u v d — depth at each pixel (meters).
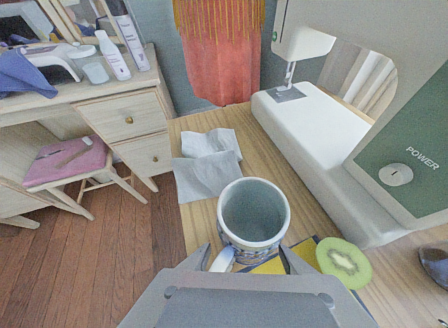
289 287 0.075
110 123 0.650
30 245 0.964
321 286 0.075
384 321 0.186
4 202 0.770
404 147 0.161
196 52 0.566
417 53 0.135
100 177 1.165
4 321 0.757
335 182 0.230
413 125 0.150
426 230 0.244
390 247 0.232
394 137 0.167
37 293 0.818
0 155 0.705
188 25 0.518
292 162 0.307
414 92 0.144
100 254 0.916
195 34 0.498
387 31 0.149
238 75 0.574
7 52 0.491
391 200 0.188
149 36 0.839
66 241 0.969
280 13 0.272
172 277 0.083
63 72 0.624
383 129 0.174
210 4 0.437
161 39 0.864
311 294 0.052
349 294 0.070
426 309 0.191
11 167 0.733
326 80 0.549
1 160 0.704
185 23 0.523
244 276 0.082
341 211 0.223
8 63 0.478
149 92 0.609
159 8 0.774
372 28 0.159
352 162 0.223
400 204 0.180
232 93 0.629
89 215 1.006
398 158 0.169
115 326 0.729
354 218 0.206
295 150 0.286
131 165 0.854
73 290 0.818
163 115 0.698
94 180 1.138
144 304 0.067
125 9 0.488
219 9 0.444
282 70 0.779
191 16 0.492
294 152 0.291
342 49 0.470
